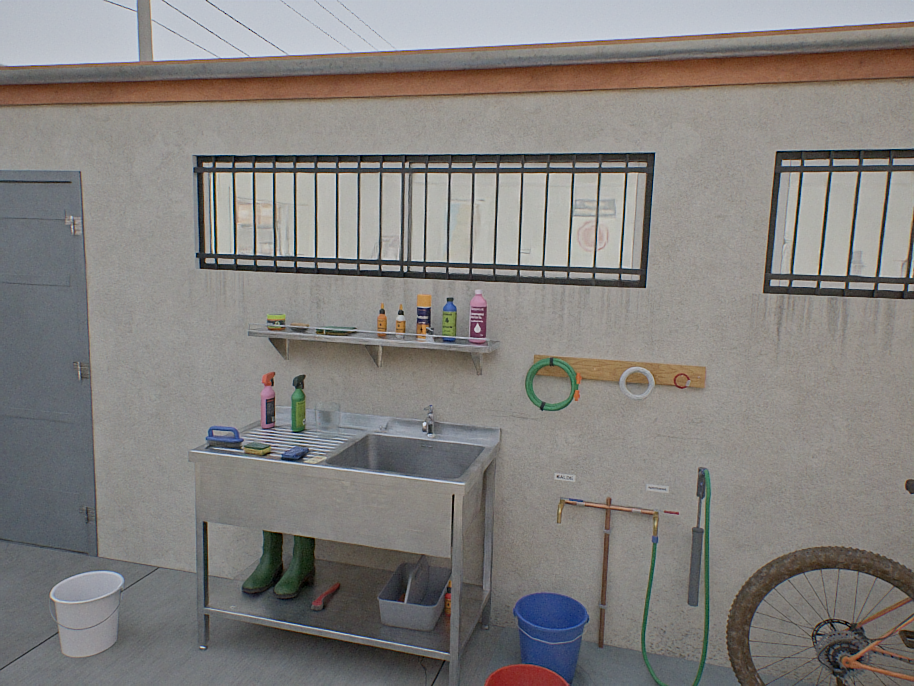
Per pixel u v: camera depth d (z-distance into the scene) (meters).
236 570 3.694
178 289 3.576
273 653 3.060
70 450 3.894
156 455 3.742
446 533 2.665
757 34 2.696
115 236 3.639
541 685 2.545
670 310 2.931
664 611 3.098
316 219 3.330
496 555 3.283
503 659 3.052
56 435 3.908
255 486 2.872
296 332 3.234
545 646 2.829
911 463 2.759
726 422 2.927
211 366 3.580
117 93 3.499
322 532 2.813
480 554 3.304
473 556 3.315
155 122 3.490
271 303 3.441
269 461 2.833
